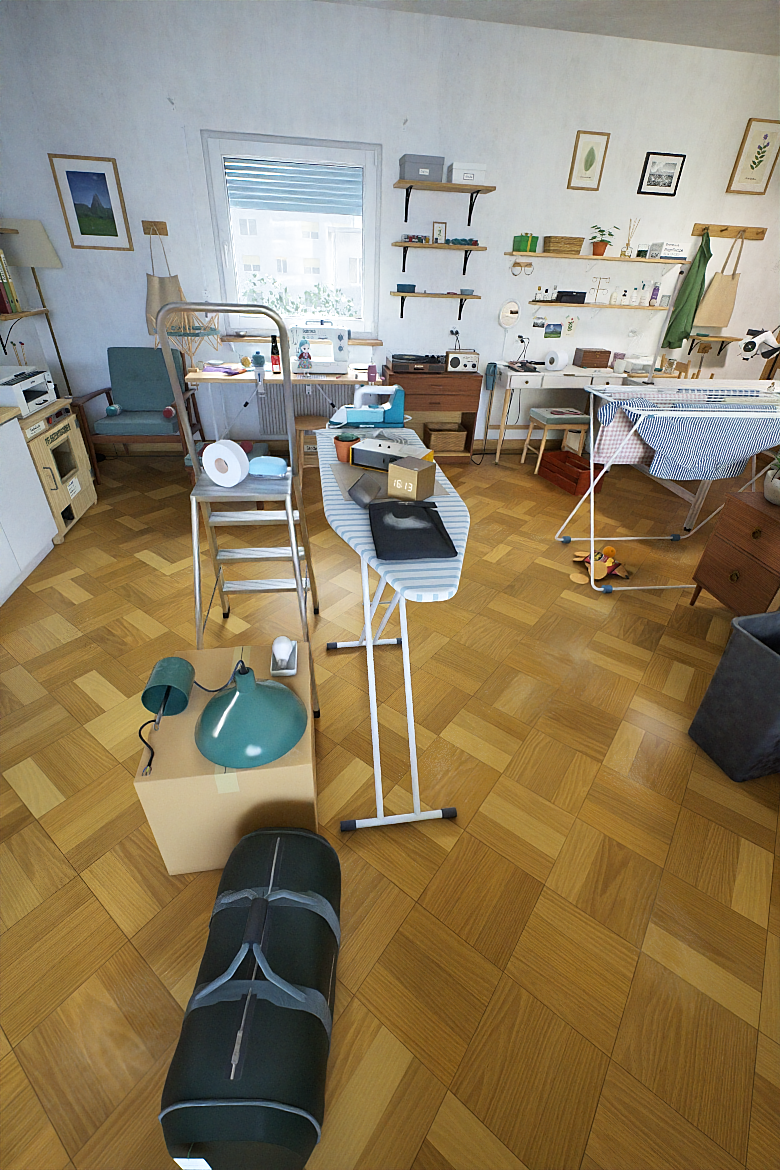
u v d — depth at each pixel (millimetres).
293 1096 787
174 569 2637
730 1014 1126
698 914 1302
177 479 3706
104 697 1857
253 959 921
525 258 3851
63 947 1184
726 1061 1058
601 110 3430
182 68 3044
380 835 1448
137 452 4178
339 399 4105
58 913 1245
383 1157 925
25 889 1288
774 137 3634
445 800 1552
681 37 3206
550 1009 1121
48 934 1206
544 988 1154
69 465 3145
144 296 3643
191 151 3253
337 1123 959
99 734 1713
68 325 3675
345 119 3273
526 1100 996
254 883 1023
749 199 3845
